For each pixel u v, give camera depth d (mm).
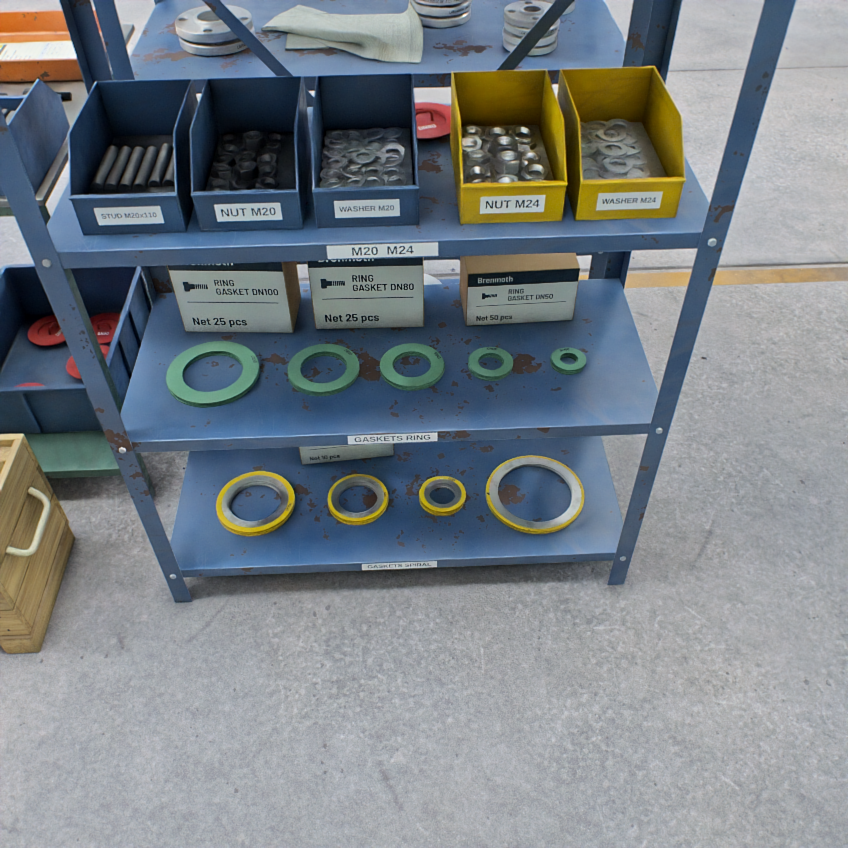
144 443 1475
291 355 1628
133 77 1565
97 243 1197
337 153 1297
